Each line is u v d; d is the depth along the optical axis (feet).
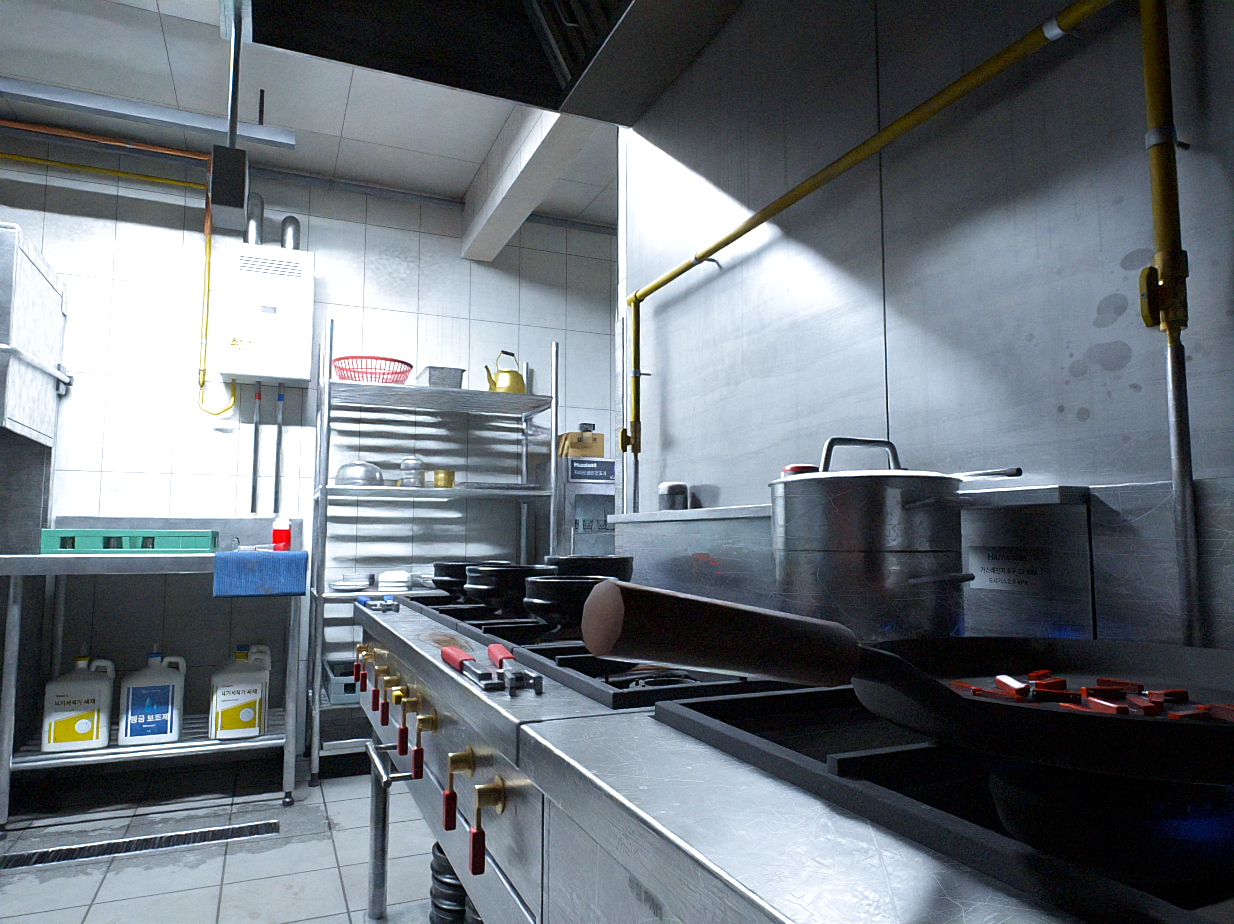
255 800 9.312
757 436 4.801
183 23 8.495
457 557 12.375
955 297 3.441
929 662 2.107
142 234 11.017
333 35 5.758
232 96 5.192
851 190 4.094
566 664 2.523
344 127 10.642
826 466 2.986
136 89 9.749
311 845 7.953
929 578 2.610
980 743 1.360
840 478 2.754
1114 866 1.453
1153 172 2.518
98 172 10.744
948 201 3.497
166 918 6.423
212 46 8.892
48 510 10.118
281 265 11.044
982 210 3.326
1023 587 2.966
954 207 3.464
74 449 10.498
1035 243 3.087
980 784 2.394
